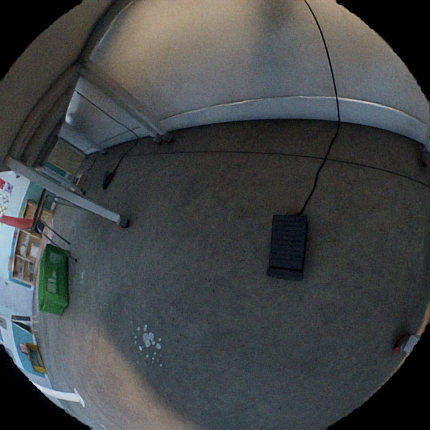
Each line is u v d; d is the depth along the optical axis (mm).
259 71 444
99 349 645
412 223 233
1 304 1688
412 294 170
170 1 230
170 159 884
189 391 364
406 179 269
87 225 1246
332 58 266
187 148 840
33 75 169
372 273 275
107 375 546
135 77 645
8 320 1700
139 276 674
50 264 1106
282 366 296
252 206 527
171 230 673
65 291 1084
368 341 205
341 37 177
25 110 282
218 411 288
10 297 2128
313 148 481
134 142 1330
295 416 179
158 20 317
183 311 506
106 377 543
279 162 532
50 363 1147
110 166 1449
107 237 954
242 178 588
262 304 398
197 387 362
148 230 752
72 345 824
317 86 390
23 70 96
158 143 995
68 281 1154
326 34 200
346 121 432
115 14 206
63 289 1189
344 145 421
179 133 954
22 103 223
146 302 600
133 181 1025
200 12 273
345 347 237
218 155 697
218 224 568
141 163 1066
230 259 498
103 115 1124
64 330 971
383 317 209
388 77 171
